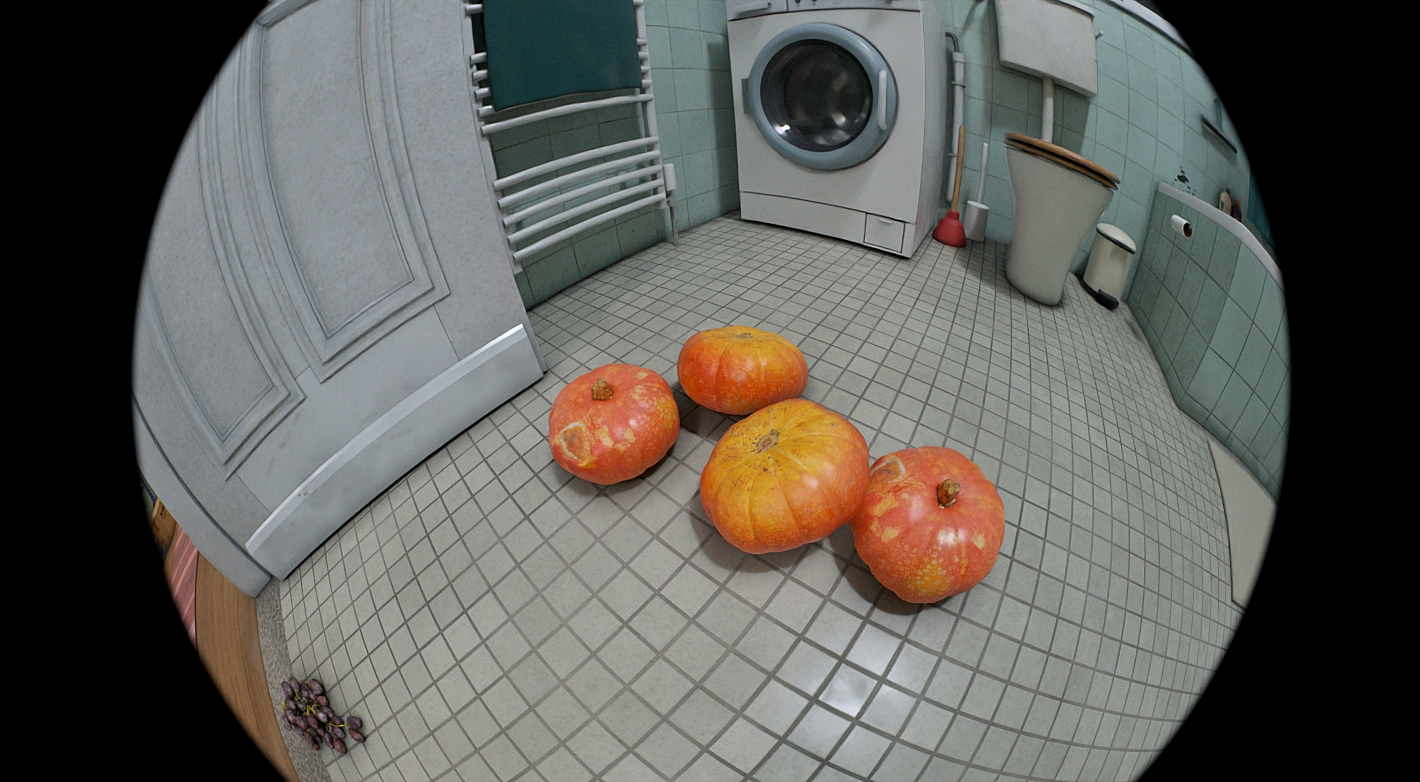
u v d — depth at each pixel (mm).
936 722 201
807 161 913
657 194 954
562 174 795
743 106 930
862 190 903
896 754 187
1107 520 293
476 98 471
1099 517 302
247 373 210
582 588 359
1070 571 268
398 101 262
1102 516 301
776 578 359
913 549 280
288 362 270
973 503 288
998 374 560
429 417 491
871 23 567
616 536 411
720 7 847
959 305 750
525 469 494
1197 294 288
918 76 598
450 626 304
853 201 941
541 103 654
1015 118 792
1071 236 581
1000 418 482
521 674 274
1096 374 520
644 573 374
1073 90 530
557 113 621
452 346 498
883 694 241
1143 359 530
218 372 155
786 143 920
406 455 472
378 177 303
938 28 625
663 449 453
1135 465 333
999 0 447
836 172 920
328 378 336
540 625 322
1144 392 446
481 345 538
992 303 755
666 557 388
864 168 859
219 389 160
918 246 1038
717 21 875
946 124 1010
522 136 664
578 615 334
